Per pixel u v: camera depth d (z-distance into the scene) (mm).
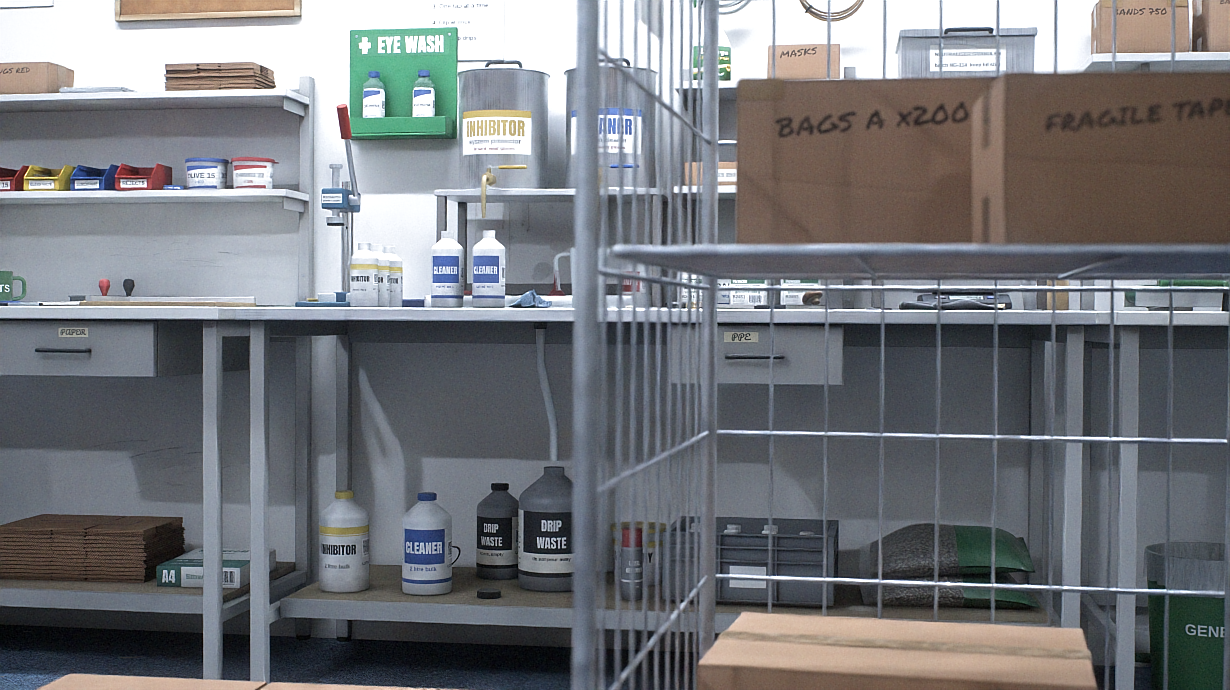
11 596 3681
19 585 3732
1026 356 3878
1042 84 1359
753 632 1890
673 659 3903
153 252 4206
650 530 3790
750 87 1671
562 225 4043
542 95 3856
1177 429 3828
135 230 4213
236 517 4184
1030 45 3438
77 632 4173
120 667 3762
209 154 4179
